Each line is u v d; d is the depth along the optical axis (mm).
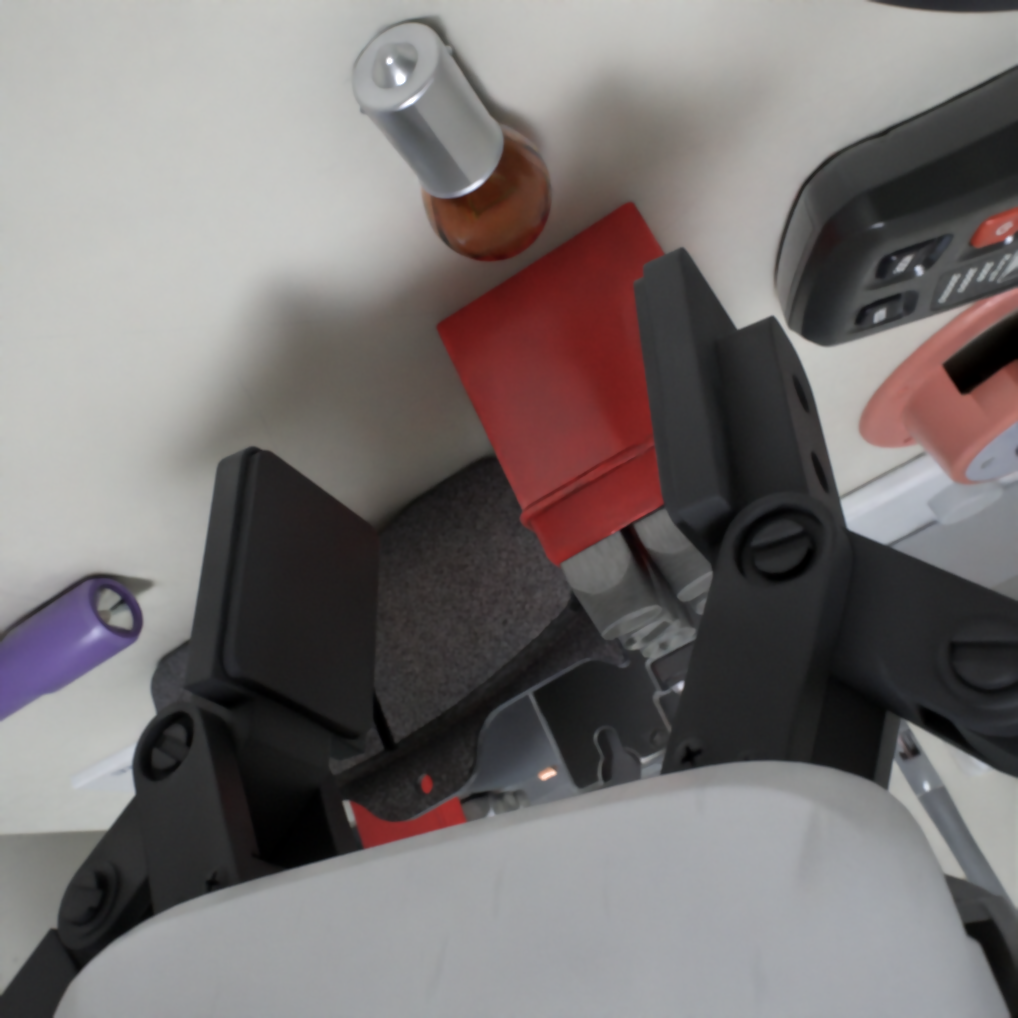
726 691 106
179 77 163
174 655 338
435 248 222
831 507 127
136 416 229
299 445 266
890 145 250
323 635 163
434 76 164
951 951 83
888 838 88
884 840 88
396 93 166
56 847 834
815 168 257
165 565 291
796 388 138
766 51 214
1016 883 641
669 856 93
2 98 155
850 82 235
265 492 163
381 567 317
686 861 92
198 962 115
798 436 124
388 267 221
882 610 108
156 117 168
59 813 431
